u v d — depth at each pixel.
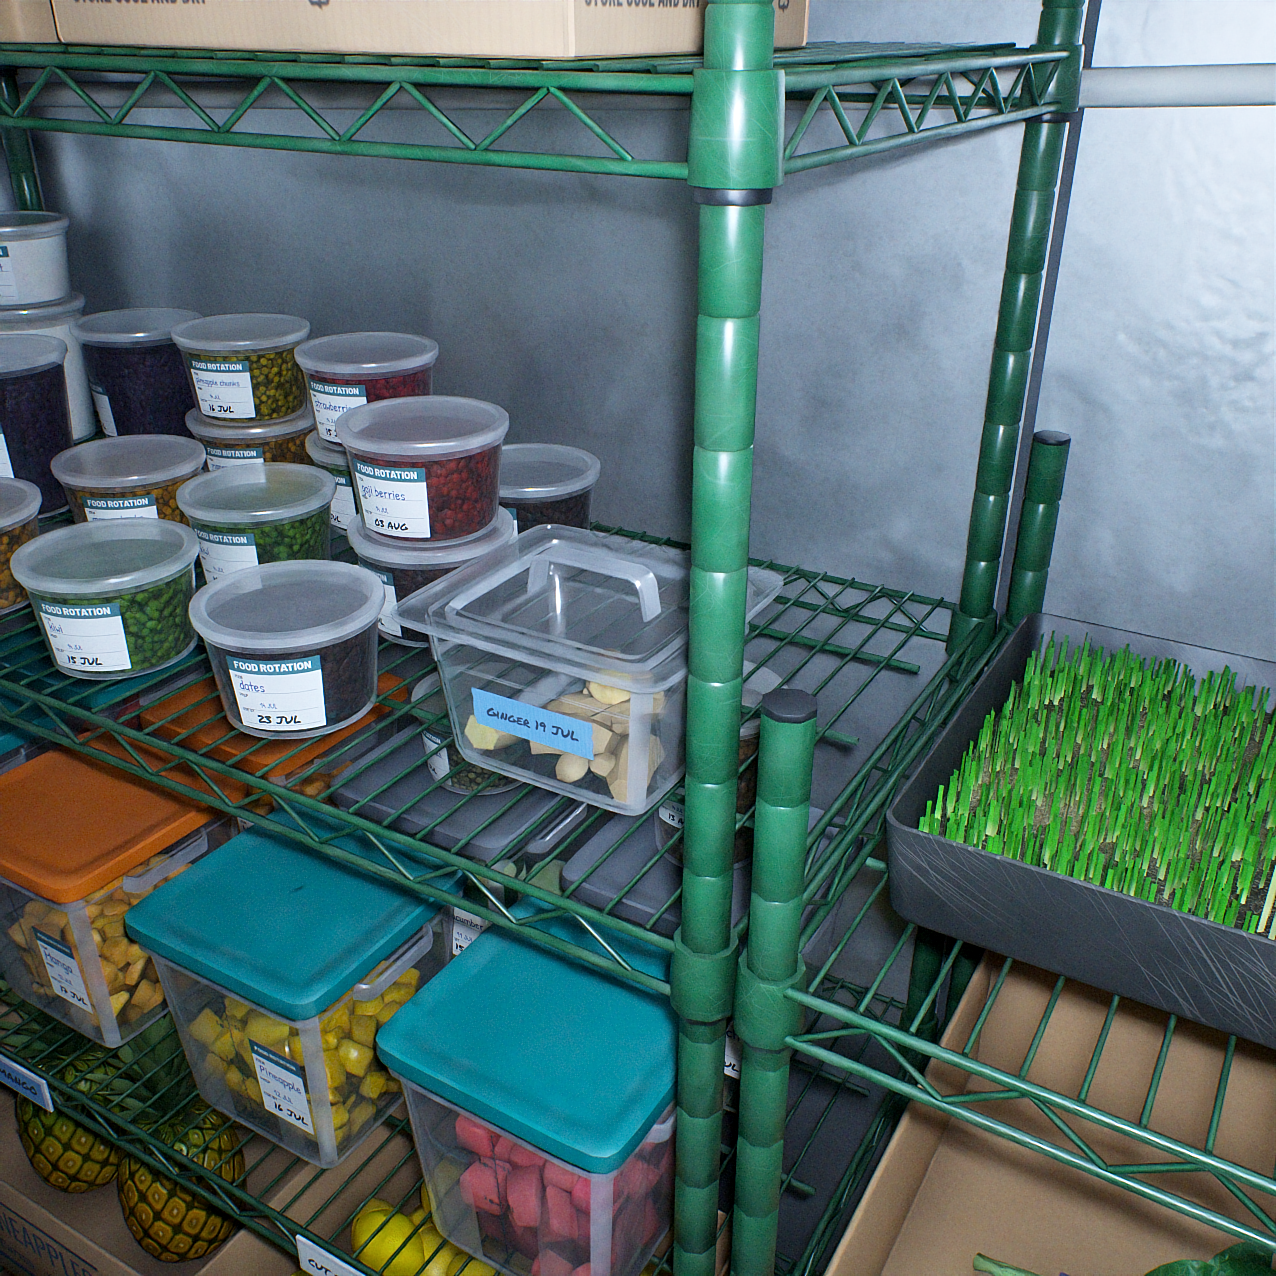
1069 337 0.866
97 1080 1.244
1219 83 0.743
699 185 0.433
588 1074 0.789
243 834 1.016
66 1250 1.216
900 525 0.987
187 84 1.164
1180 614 0.901
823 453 0.997
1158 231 0.813
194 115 1.204
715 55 0.418
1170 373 0.842
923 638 1.015
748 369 0.464
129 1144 1.019
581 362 1.083
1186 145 0.787
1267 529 0.849
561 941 0.639
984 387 0.910
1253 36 0.748
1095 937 0.548
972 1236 0.902
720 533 0.491
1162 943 0.532
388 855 0.686
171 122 1.223
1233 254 0.796
